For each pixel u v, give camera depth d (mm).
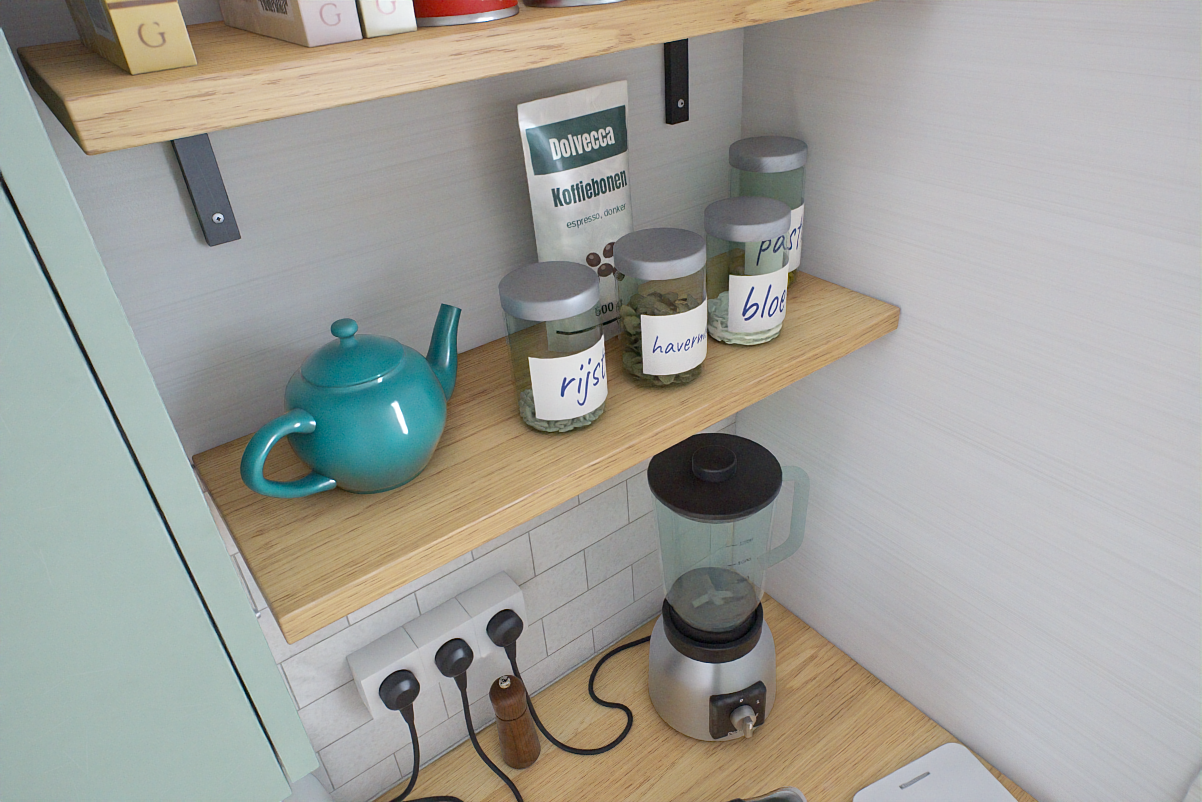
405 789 915
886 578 993
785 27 810
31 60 443
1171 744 759
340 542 567
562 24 461
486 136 722
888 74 737
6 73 237
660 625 1014
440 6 450
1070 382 706
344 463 568
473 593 922
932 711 1016
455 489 610
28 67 456
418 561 559
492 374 754
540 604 1019
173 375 640
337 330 568
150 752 362
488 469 629
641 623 1175
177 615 342
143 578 326
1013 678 887
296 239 656
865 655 1083
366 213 683
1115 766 820
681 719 996
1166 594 707
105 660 331
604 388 662
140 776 363
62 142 536
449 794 973
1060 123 633
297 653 816
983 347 763
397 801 922
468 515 583
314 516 593
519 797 957
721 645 941
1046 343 711
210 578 345
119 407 294
